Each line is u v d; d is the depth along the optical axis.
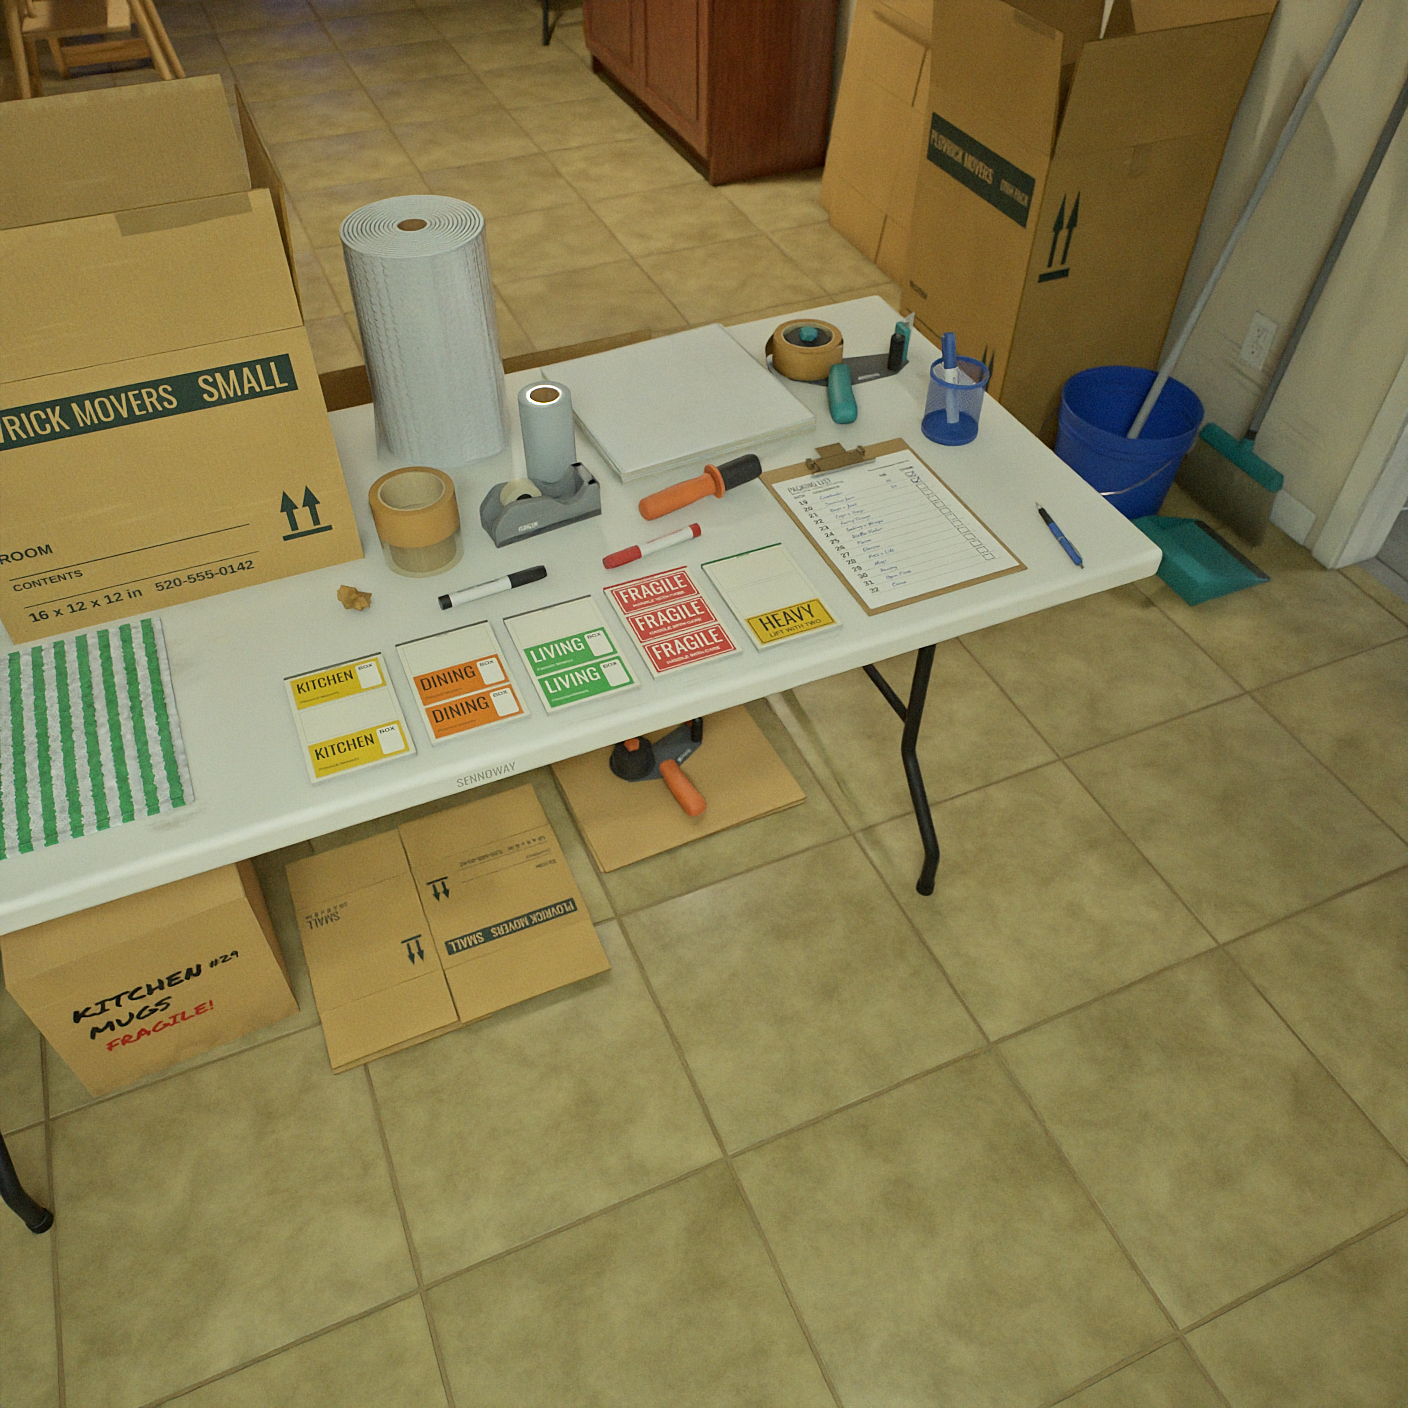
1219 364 2.806
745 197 4.020
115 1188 1.693
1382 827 2.158
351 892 2.034
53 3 3.650
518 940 1.965
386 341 1.519
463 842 2.105
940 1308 1.588
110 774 1.255
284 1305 1.586
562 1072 1.819
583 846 2.121
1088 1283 1.611
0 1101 1.783
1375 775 2.244
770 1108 1.781
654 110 4.301
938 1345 1.557
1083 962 1.959
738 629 1.423
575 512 1.552
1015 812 2.177
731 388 1.756
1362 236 2.366
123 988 1.662
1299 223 2.492
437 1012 1.873
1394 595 2.605
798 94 3.985
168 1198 1.684
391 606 1.449
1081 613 2.559
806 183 4.102
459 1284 1.606
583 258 3.702
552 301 3.510
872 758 2.267
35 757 1.271
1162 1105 1.787
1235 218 2.641
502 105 4.598
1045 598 1.493
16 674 1.358
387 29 5.210
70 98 1.331
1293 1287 1.609
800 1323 1.576
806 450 1.684
